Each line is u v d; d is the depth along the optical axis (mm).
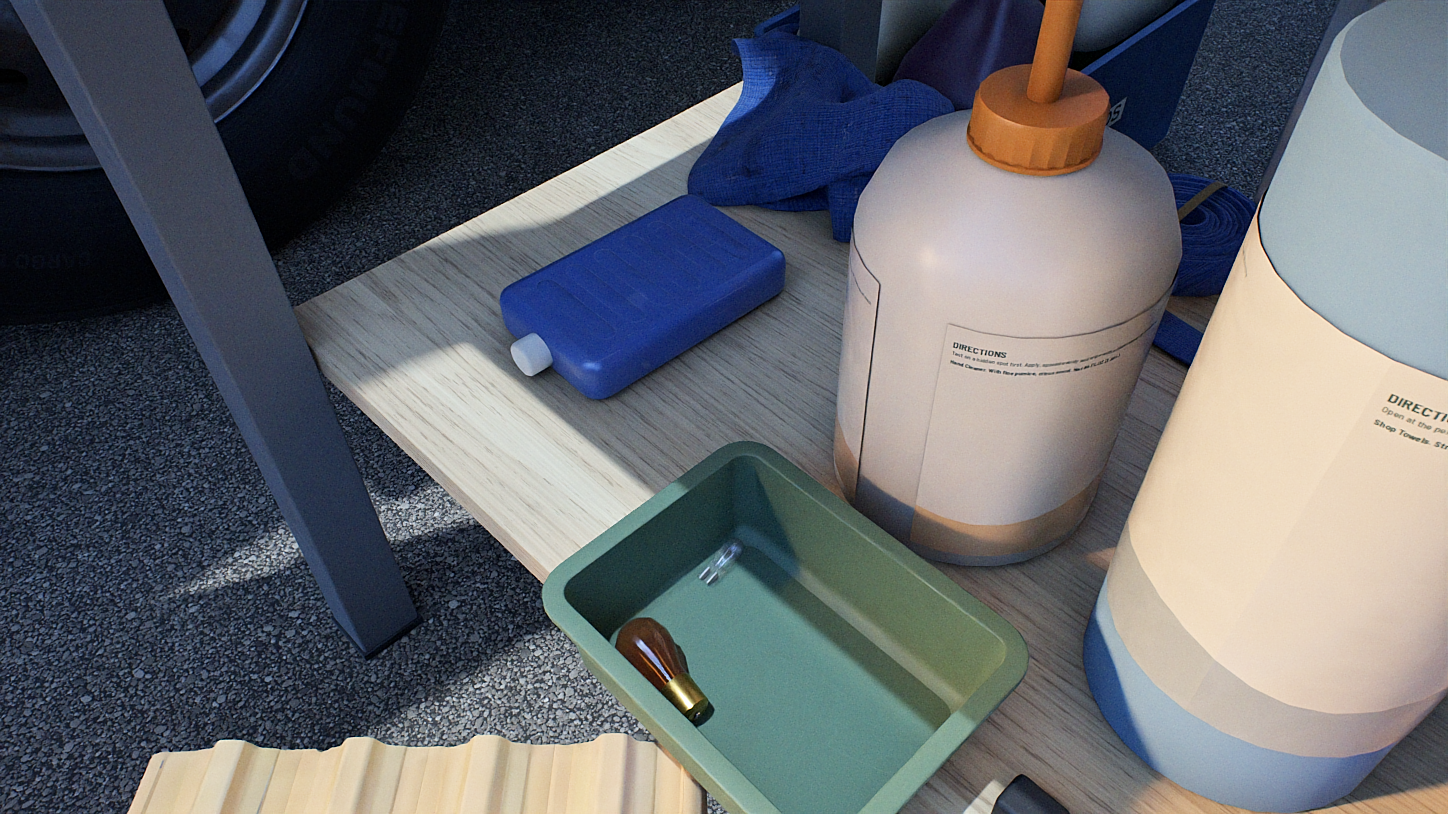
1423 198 253
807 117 707
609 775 496
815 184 682
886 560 453
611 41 1452
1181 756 424
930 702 459
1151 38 1073
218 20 1021
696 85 1371
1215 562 358
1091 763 444
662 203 720
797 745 446
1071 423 437
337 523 708
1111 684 444
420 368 613
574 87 1372
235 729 768
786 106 721
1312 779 407
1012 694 465
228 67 1023
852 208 674
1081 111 389
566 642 809
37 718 779
